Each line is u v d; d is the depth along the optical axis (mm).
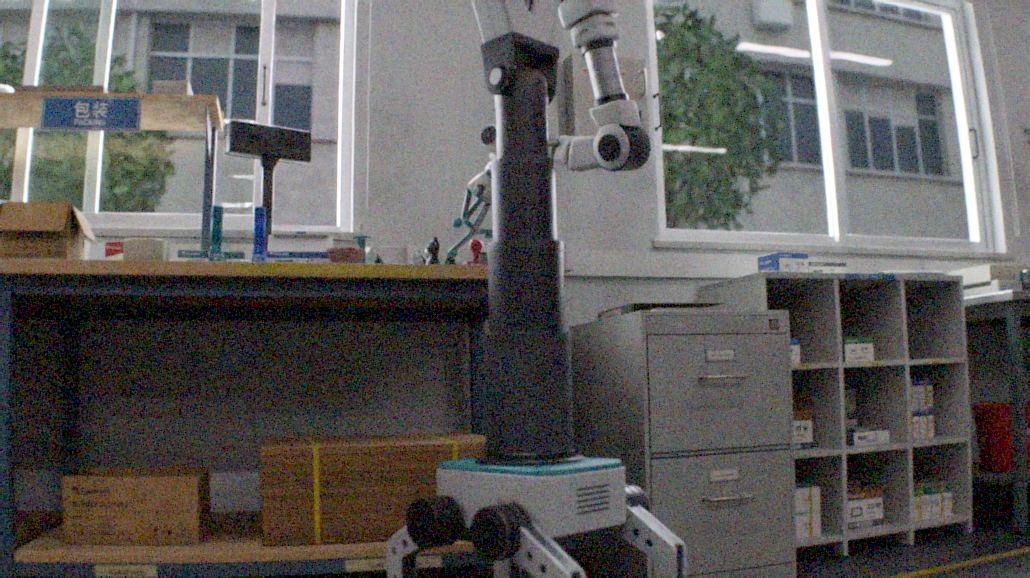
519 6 1628
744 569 2165
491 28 1639
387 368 2566
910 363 2594
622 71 2802
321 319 2439
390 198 2632
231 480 2406
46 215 1745
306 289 1822
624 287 2800
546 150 1620
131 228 2395
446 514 1478
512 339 1520
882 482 2667
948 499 2626
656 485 2126
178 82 2222
